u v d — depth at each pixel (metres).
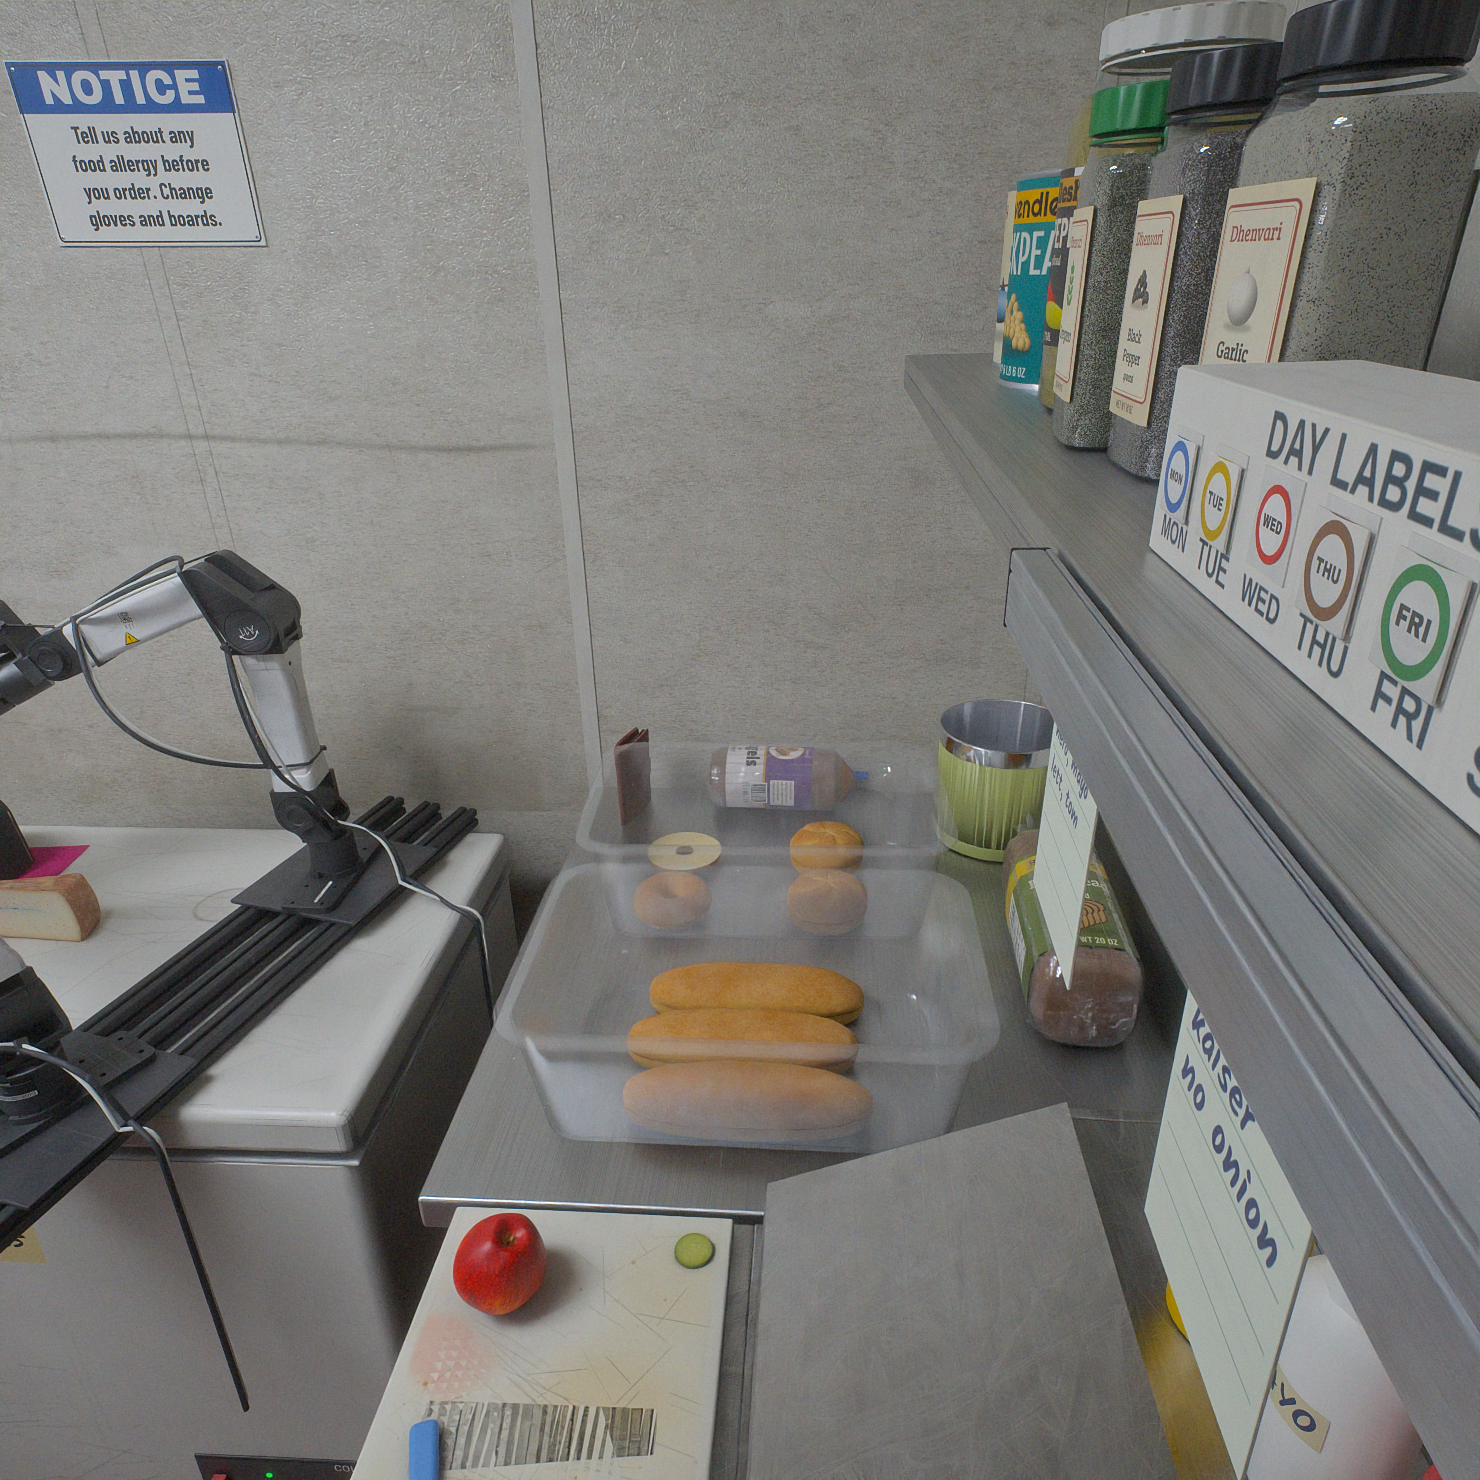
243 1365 1.285
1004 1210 0.735
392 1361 1.265
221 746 1.700
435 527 1.510
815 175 1.279
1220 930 0.222
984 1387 0.637
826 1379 0.686
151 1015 1.245
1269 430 0.331
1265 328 0.451
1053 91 1.224
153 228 1.363
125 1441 1.370
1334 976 0.190
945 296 1.325
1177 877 0.248
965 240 1.297
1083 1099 1.027
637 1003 1.172
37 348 1.445
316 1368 1.278
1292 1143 0.189
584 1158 0.972
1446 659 0.234
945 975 1.206
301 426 1.461
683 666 1.575
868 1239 0.764
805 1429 0.664
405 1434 0.735
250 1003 1.212
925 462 1.416
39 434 1.497
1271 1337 0.228
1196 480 0.393
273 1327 1.250
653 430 1.425
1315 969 0.191
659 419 1.418
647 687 1.595
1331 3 0.410
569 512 1.482
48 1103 1.038
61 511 1.545
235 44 1.270
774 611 1.525
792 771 1.513
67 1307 1.259
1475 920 0.199
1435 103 0.402
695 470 1.445
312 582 1.562
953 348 1.351
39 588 1.602
